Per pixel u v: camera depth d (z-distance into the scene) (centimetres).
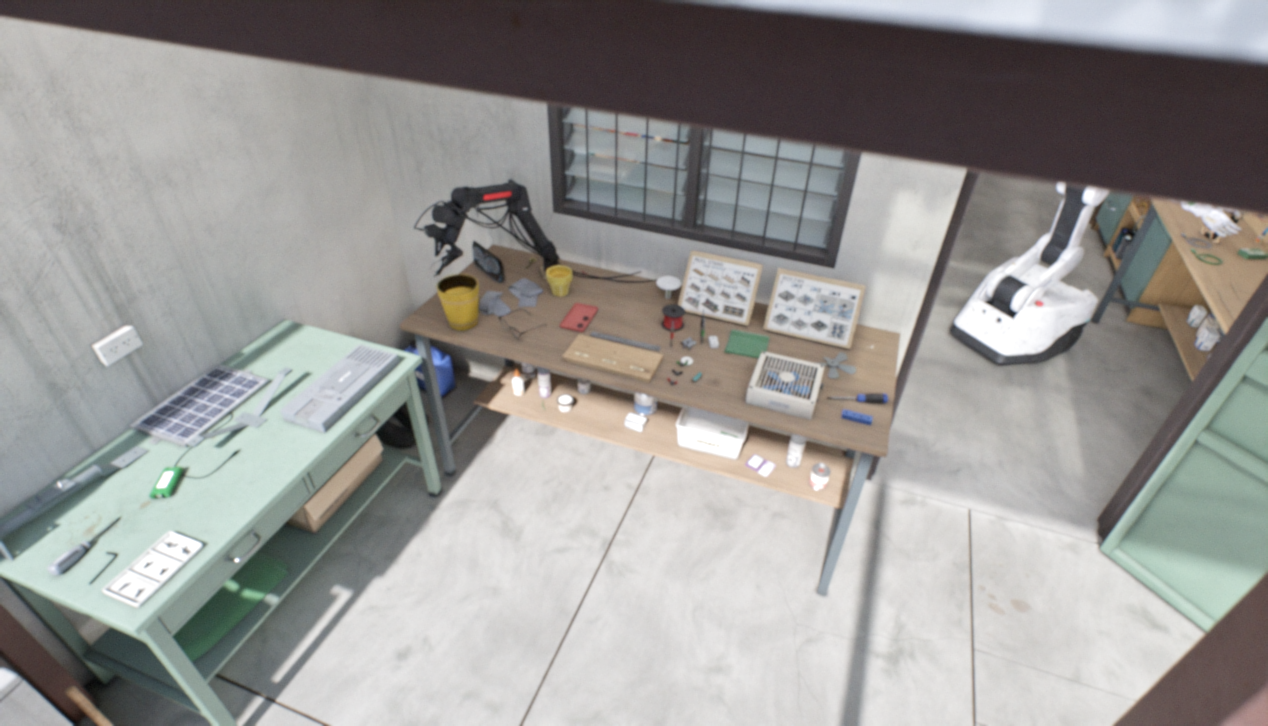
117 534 188.0
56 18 45.5
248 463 210.5
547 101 36.7
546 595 261.4
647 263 287.4
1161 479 256.3
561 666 239.4
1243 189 28.2
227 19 40.8
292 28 39.6
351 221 295.7
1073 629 257.9
